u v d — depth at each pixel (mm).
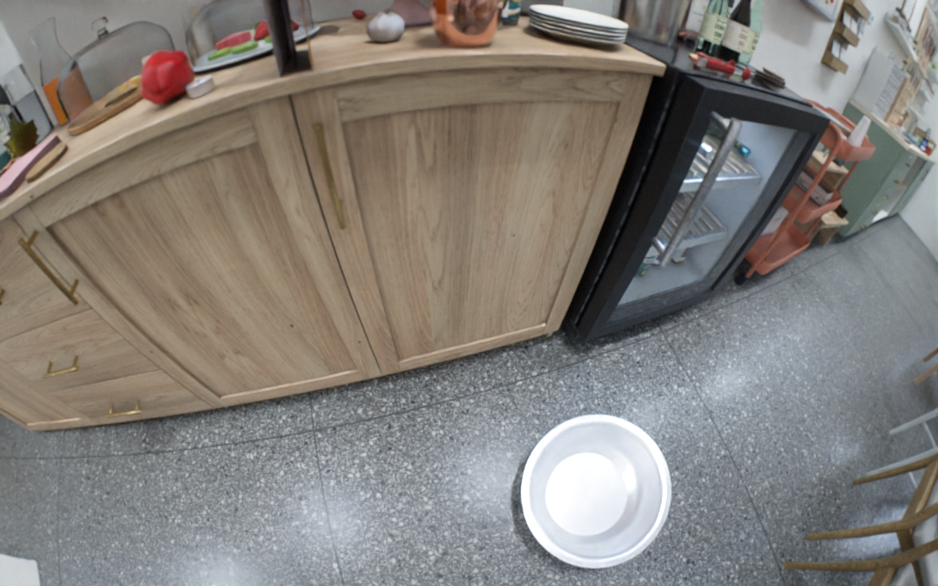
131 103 361
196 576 596
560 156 571
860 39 825
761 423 928
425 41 416
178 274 499
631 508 792
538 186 613
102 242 385
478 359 1095
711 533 725
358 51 389
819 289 1334
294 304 657
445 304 810
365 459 886
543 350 1120
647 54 497
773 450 861
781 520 704
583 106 501
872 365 1028
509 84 436
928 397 849
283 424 927
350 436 925
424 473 872
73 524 552
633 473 851
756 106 460
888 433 797
